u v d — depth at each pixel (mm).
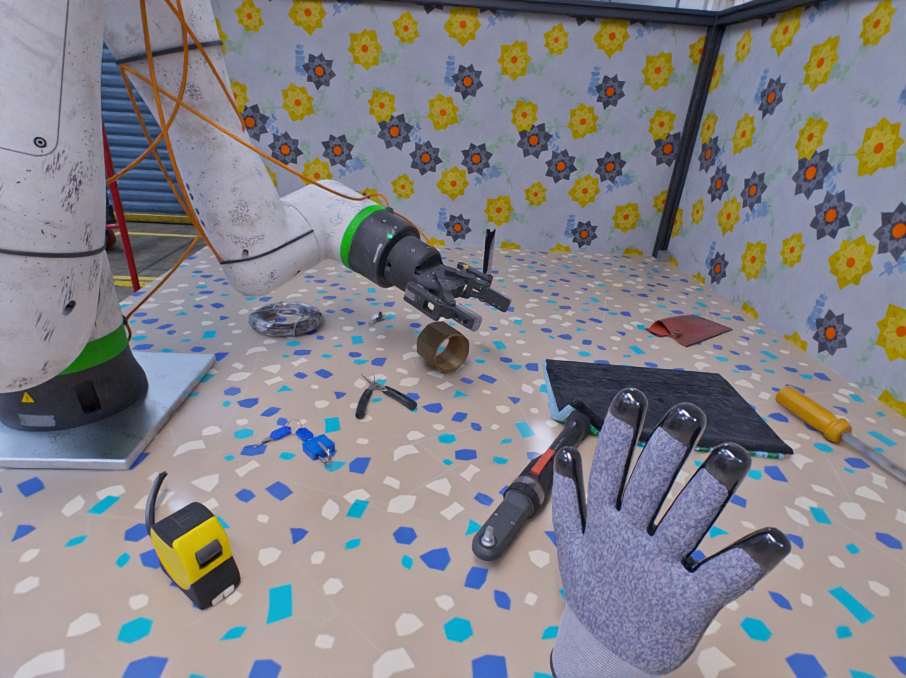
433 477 554
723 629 410
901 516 544
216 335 838
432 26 1212
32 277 365
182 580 396
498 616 408
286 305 930
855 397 780
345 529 480
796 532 513
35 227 354
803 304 935
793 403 700
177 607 398
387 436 616
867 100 815
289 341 835
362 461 571
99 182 393
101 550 442
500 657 378
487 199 1402
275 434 598
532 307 1047
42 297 375
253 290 654
